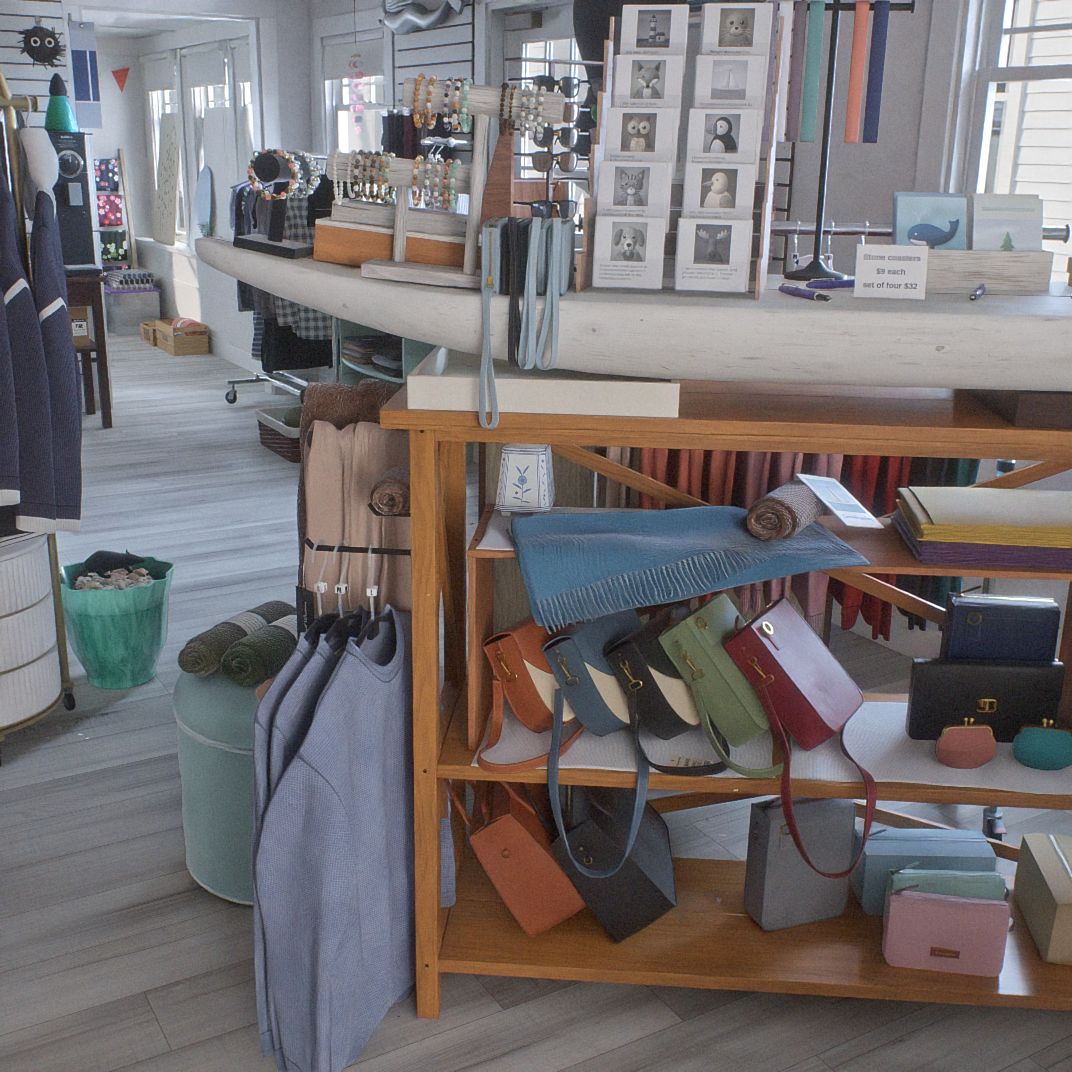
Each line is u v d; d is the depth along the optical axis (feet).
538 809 7.403
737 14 6.341
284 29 23.381
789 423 6.077
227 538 16.036
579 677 7.005
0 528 10.087
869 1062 7.023
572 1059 7.007
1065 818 9.634
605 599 6.567
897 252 6.083
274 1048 6.618
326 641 6.538
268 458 20.091
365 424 7.201
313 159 6.686
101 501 17.566
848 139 6.828
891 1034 7.249
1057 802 6.634
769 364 5.872
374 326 6.309
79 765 10.187
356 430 7.161
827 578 8.654
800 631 7.337
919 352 5.737
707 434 6.124
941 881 7.310
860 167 12.373
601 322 5.875
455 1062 6.969
